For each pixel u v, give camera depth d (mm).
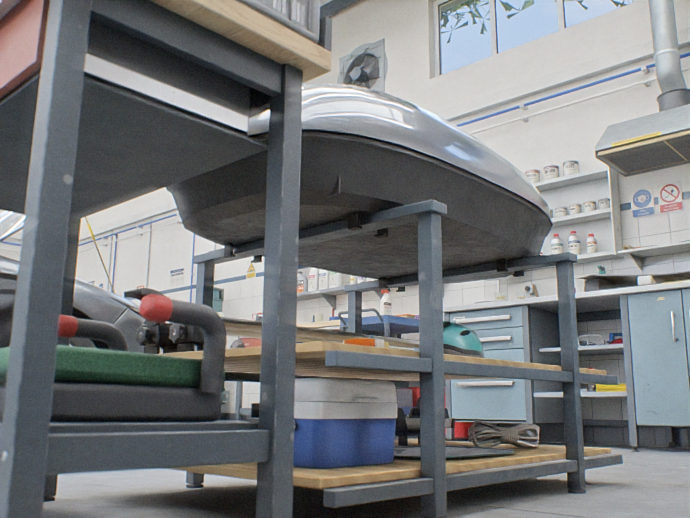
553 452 1983
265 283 1194
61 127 914
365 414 1528
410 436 5467
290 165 1228
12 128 1171
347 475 1298
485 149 1922
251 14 1154
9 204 1624
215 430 1085
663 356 3655
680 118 4047
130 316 3440
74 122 929
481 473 1561
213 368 1109
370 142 1563
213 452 1037
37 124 924
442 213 1561
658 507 1647
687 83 4452
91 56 1023
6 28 1065
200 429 1065
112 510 1539
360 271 2383
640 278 3839
